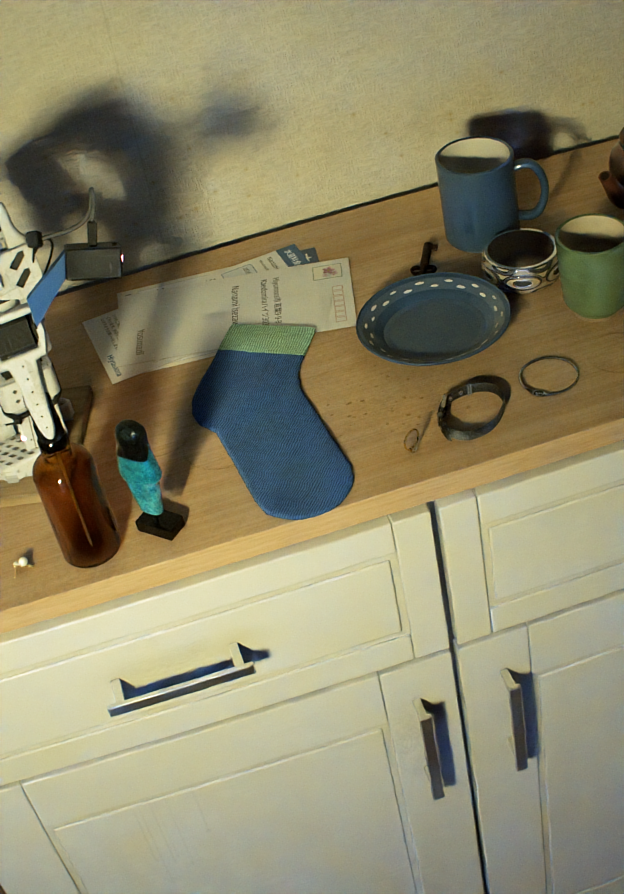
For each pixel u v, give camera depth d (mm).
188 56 1361
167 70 1364
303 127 1445
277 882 1437
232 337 1340
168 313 1395
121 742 1240
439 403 1226
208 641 1191
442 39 1423
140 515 1162
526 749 1408
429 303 1330
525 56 1461
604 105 1523
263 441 1219
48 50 1316
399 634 1254
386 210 1481
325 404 1250
